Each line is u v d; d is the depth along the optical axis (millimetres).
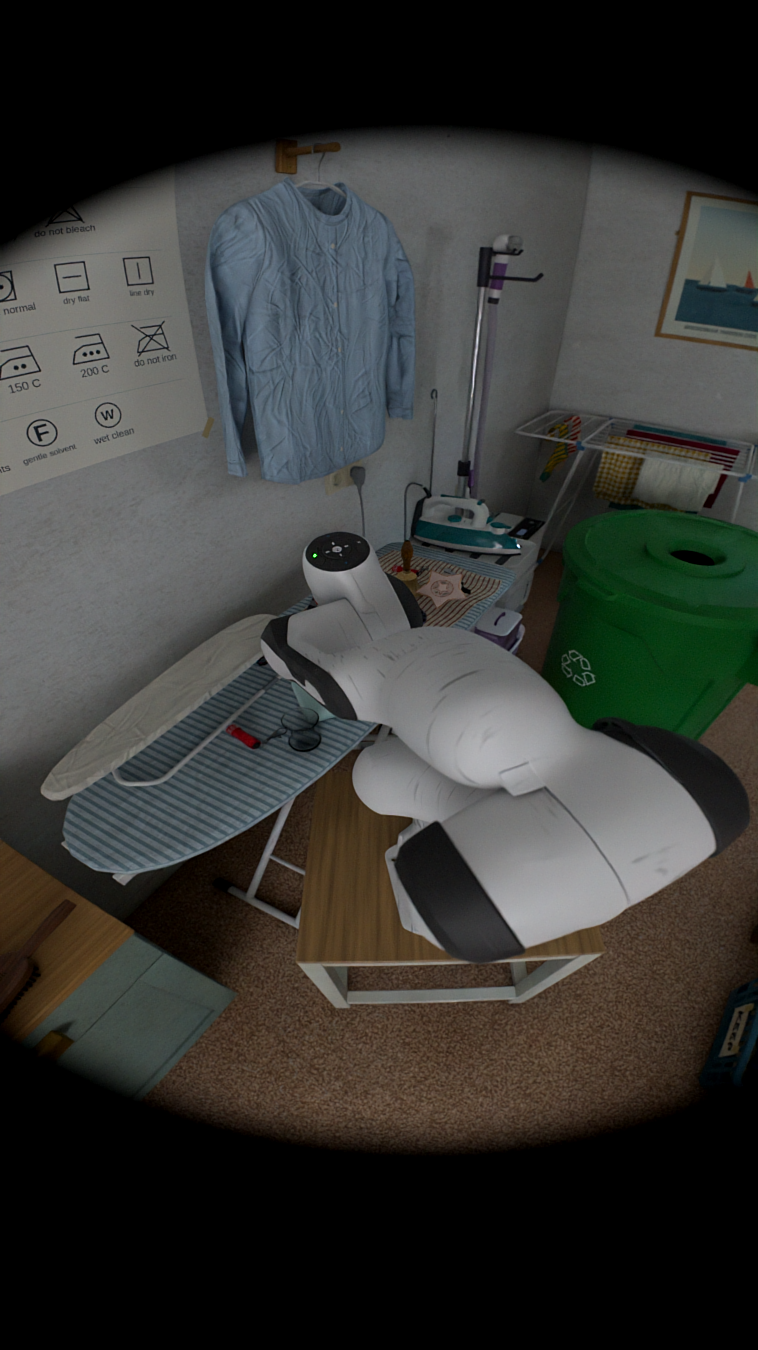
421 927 294
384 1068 1106
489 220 1409
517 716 314
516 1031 1186
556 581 2873
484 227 1407
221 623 1251
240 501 1134
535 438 2619
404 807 583
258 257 762
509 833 298
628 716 1655
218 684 848
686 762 312
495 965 1321
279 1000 1226
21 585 798
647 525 1657
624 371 2334
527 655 2357
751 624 1263
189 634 1176
